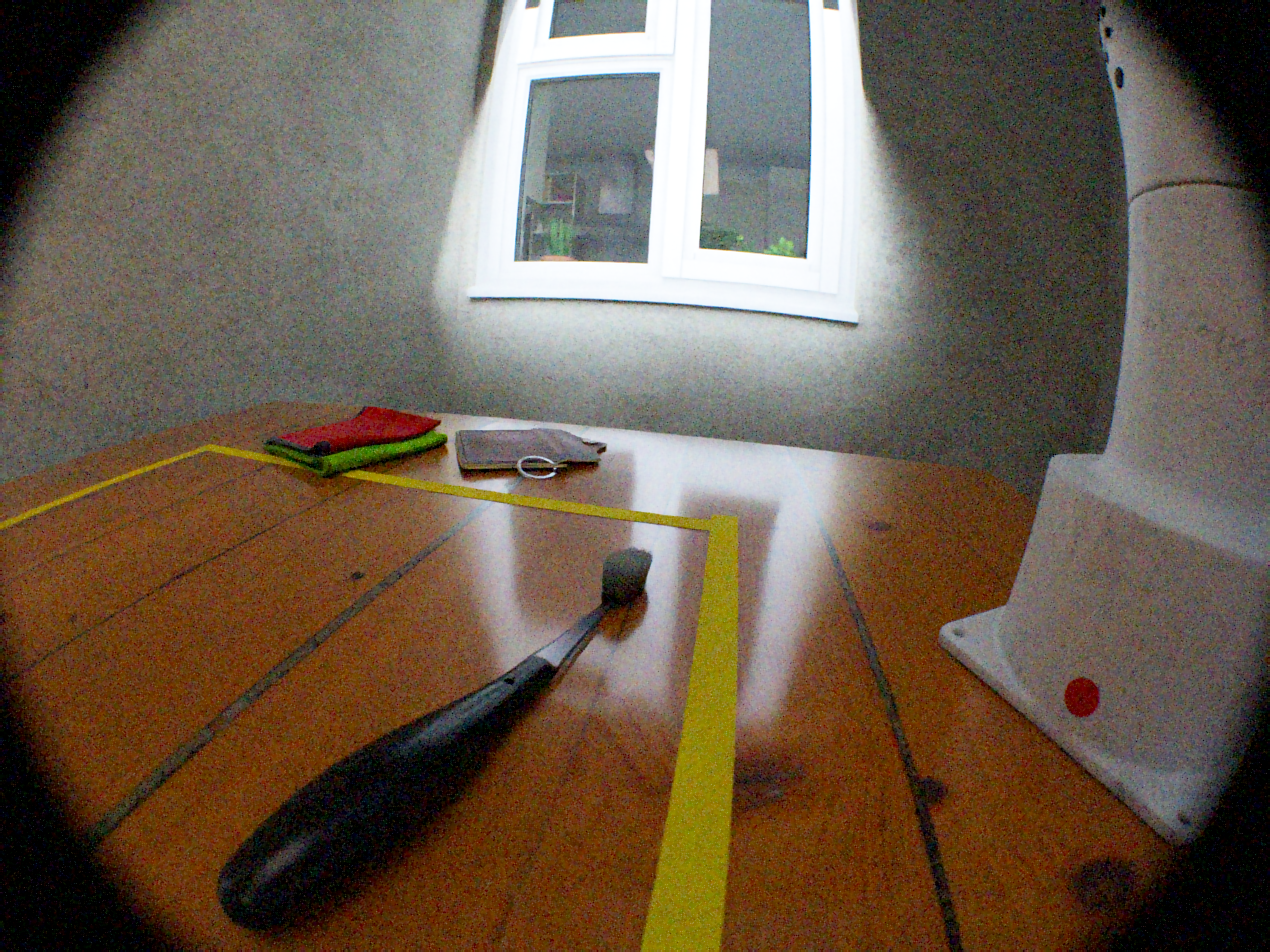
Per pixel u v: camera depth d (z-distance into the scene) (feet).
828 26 2.874
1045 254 2.885
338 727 0.362
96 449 1.104
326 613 0.525
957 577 0.713
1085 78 2.299
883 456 3.549
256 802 0.258
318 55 1.682
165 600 0.462
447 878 0.248
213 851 0.200
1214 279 0.229
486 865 0.264
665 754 0.388
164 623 0.421
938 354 3.280
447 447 1.277
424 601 0.586
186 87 1.068
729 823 0.316
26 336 0.747
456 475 1.065
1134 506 0.312
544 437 1.319
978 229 2.965
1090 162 2.545
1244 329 0.210
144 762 0.240
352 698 0.402
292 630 0.480
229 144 1.408
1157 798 0.218
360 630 0.507
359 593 0.580
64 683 0.265
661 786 0.353
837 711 0.439
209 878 0.179
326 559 0.650
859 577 0.718
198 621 0.446
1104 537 0.331
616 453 1.321
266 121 1.557
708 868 0.276
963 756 0.357
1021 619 0.446
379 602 0.569
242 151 1.493
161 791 0.224
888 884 0.245
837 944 0.206
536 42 3.322
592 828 0.308
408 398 3.303
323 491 0.903
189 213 1.333
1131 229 0.340
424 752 0.308
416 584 0.622
